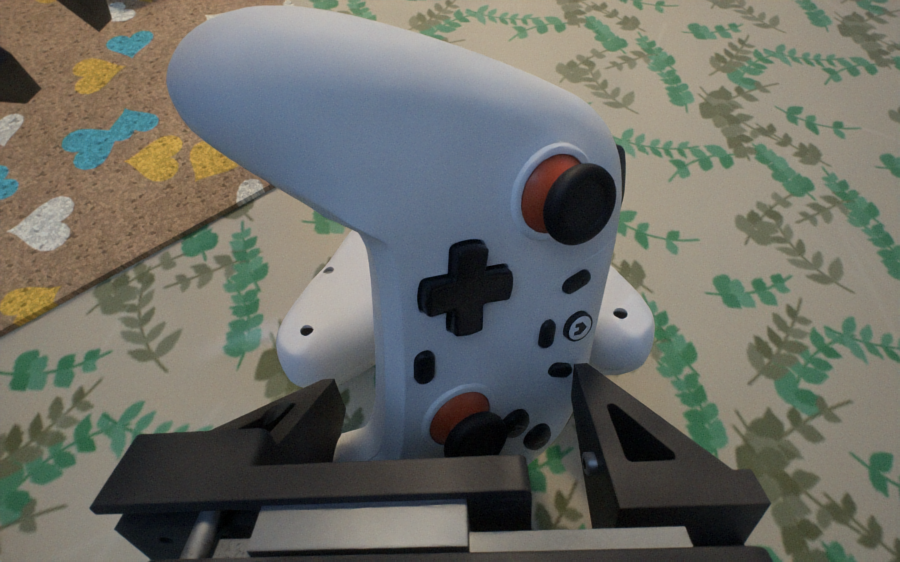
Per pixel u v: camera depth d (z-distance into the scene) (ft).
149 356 0.742
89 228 0.842
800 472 0.672
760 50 1.131
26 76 0.257
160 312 0.779
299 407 0.397
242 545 0.276
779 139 0.989
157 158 0.924
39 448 0.674
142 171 0.907
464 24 1.166
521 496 0.262
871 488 0.662
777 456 0.682
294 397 0.422
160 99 1.004
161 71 1.047
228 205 0.871
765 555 0.218
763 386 0.732
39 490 0.648
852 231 0.877
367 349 0.621
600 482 0.372
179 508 0.282
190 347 0.750
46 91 1.012
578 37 1.147
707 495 0.319
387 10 1.190
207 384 0.722
